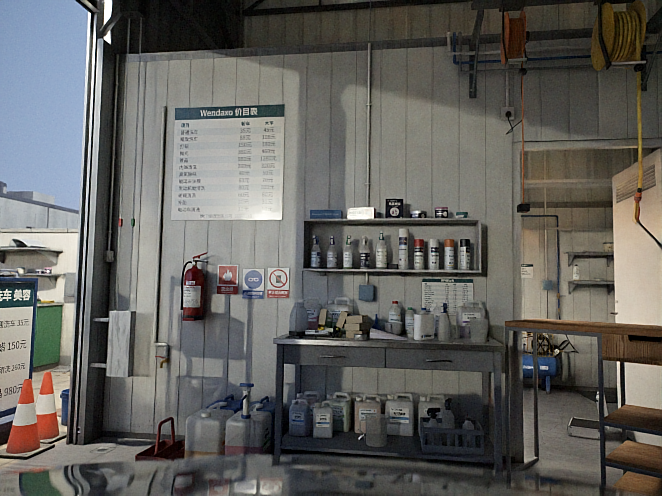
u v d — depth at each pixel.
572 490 0.766
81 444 3.878
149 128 4.234
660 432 2.813
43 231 7.556
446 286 3.775
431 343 3.149
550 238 6.514
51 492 0.726
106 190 4.142
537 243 6.533
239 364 3.975
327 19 7.254
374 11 7.181
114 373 3.894
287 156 4.039
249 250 4.030
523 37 3.238
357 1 7.210
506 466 3.345
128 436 4.066
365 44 4.007
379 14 7.146
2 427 3.850
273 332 3.953
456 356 3.143
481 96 3.846
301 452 3.775
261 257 4.011
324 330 3.363
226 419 3.457
